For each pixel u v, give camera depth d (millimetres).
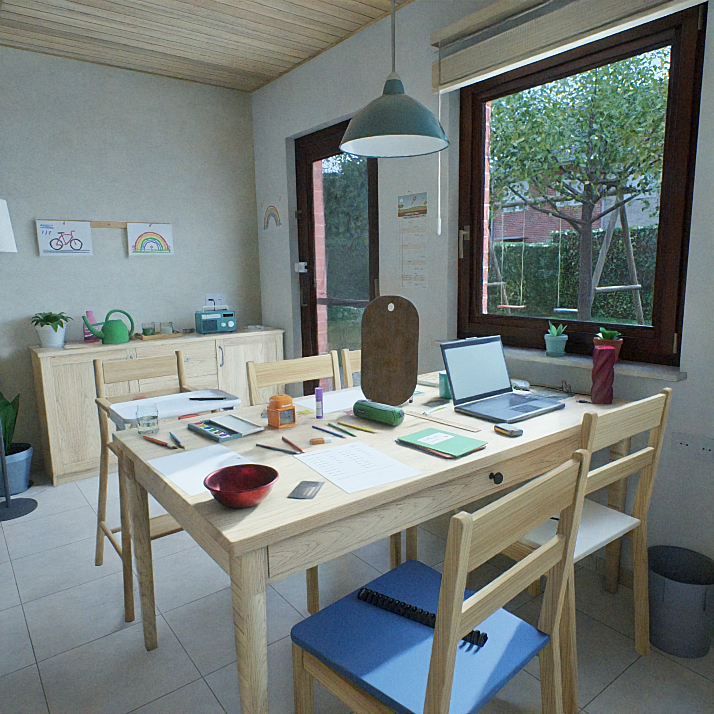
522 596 2081
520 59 2164
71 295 3487
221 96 3920
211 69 3567
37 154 3285
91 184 3481
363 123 1587
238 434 1638
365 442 1581
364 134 1571
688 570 1883
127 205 3625
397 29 2782
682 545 1950
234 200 4072
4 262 3249
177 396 2115
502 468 1568
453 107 2596
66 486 3214
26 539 2590
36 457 3475
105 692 1646
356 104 3106
